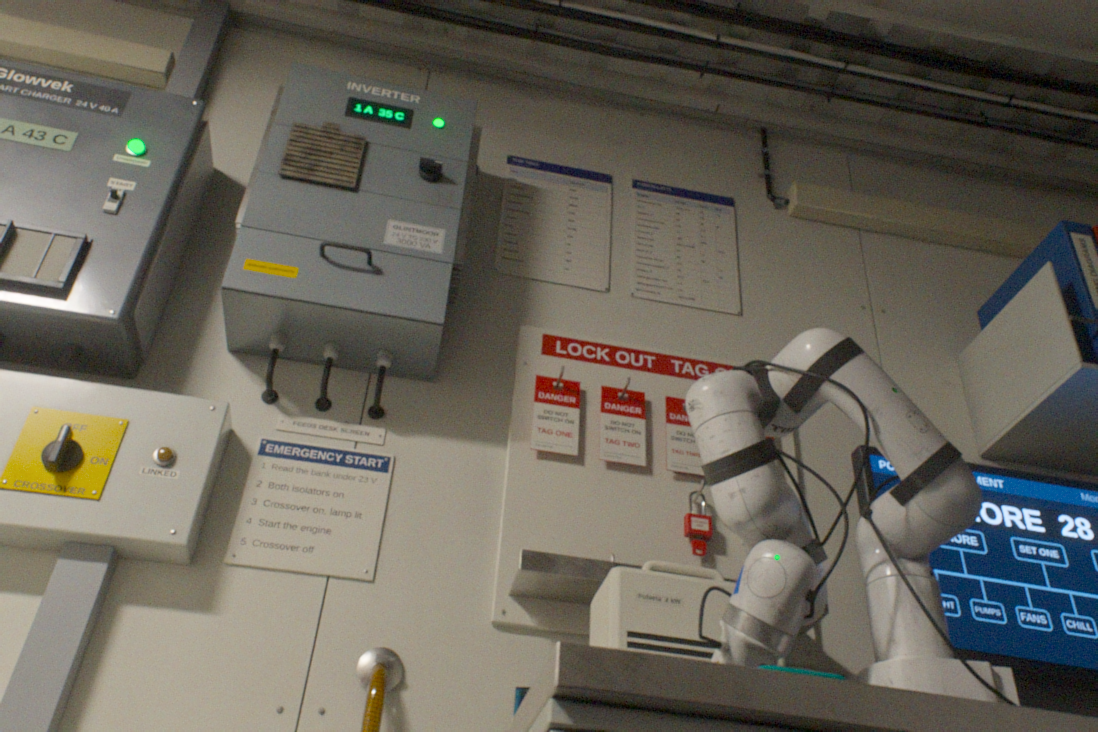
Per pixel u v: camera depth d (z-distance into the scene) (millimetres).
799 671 904
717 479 1130
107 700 1282
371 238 1580
